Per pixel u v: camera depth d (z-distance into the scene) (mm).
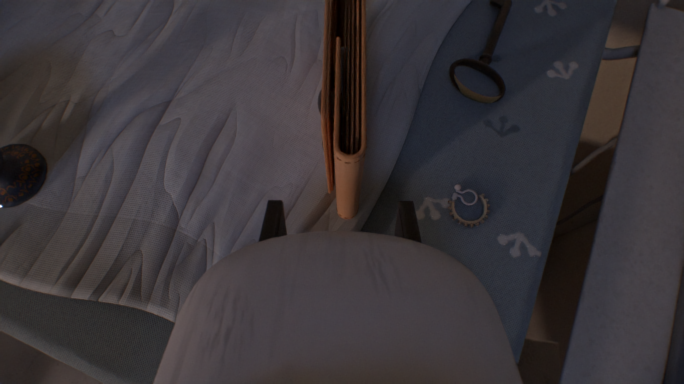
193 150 224
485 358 68
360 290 71
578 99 231
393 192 216
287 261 77
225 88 237
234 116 231
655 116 246
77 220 213
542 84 234
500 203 213
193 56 244
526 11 251
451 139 225
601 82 510
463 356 66
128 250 206
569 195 793
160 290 197
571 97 231
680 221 226
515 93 233
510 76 237
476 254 205
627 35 438
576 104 230
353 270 74
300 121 229
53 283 202
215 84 238
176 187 216
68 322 199
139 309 200
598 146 624
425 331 67
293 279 73
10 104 237
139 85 239
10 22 255
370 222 211
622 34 439
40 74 243
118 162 223
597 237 224
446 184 217
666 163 237
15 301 203
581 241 858
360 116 150
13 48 249
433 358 63
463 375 63
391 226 210
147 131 229
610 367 204
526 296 199
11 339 388
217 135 227
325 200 213
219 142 226
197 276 201
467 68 239
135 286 198
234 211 213
